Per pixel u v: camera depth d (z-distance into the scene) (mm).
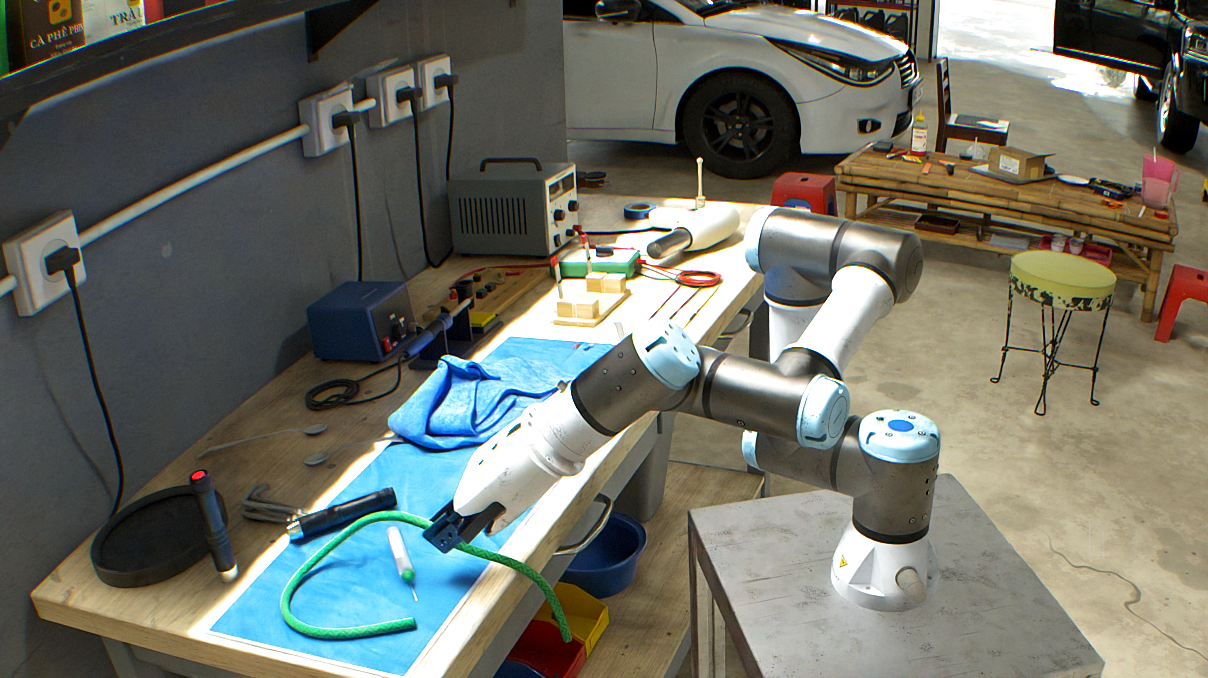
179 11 807
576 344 1401
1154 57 6980
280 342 1371
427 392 1190
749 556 1258
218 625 933
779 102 4802
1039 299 2884
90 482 1056
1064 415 3119
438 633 928
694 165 5420
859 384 3212
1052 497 2739
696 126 5000
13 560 950
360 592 973
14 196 796
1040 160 3696
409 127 1520
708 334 1464
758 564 1246
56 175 846
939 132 5106
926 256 4234
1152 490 2799
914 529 1137
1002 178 3737
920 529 1143
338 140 1297
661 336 798
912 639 1148
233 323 1253
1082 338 3621
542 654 1826
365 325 1336
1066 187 3771
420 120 1544
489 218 1665
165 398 1158
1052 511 2685
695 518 1319
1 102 569
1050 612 1192
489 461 887
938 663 1119
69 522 1034
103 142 898
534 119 1934
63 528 1025
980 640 1150
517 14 1723
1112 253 4006
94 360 1009
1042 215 3662
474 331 1429
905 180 3733
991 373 3324
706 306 1523
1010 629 1166
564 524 1097
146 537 1028
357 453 1184
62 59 614
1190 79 6010
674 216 1766
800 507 1343
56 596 972
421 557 1017
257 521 1074
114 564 989
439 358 1360
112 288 1002
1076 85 9283
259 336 1318
